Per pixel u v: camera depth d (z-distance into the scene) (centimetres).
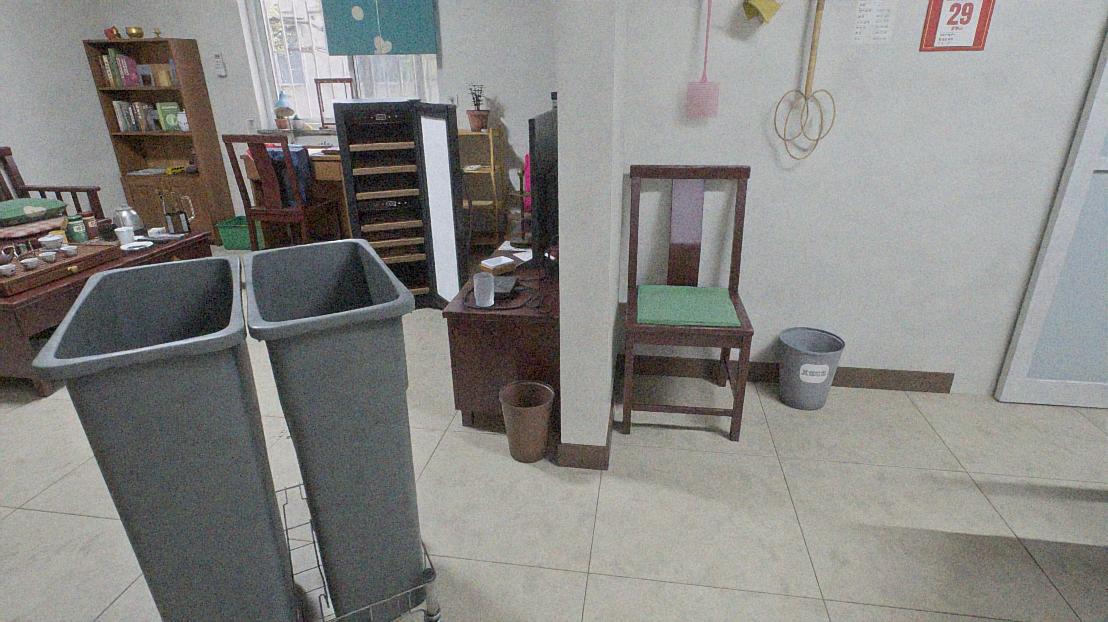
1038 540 167.9
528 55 402.5
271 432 223.6
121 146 452.2
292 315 143.5
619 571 159.5
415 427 225.4
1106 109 193.1
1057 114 201.3
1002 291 225.9
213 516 104.3
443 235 305.2
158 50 439.1
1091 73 195.4
